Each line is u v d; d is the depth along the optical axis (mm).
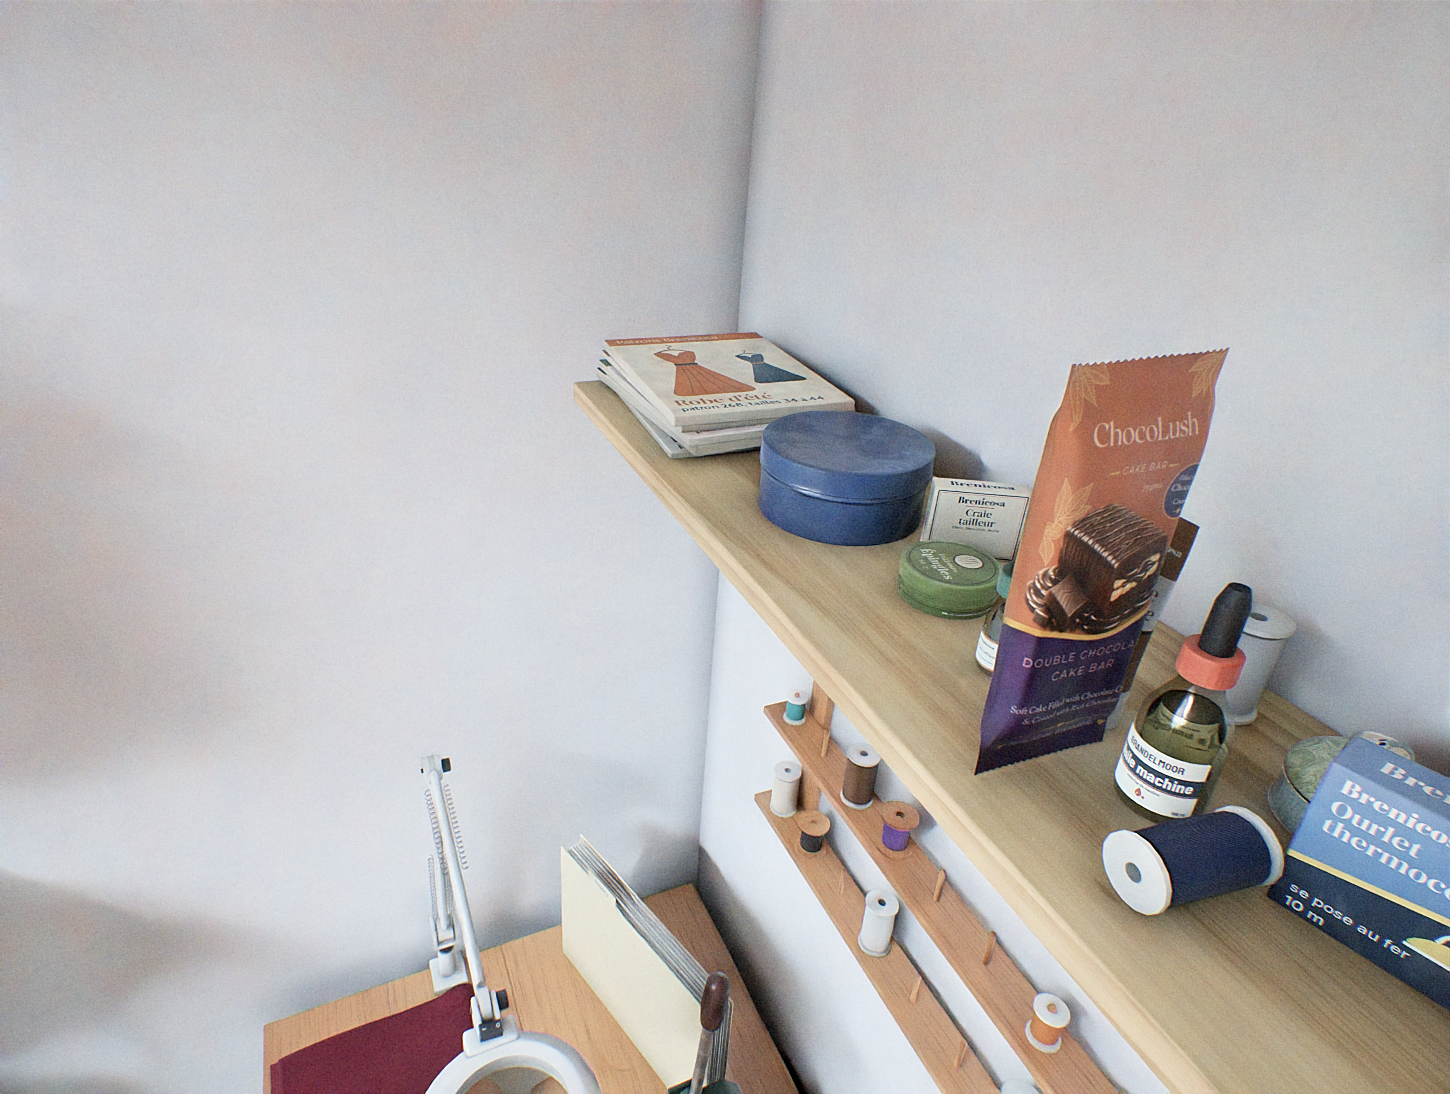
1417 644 442
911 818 812
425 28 795
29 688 922
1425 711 444
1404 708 452
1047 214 603
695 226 966
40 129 732
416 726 1120
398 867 1213
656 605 1181
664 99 896
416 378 924
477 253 892
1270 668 464
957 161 673
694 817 1403
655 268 969
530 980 1268
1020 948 742
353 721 1082
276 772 1074
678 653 1235
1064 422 352
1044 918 373
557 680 1174
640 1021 1162
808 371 842
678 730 1303
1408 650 446
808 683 1008
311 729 1065
